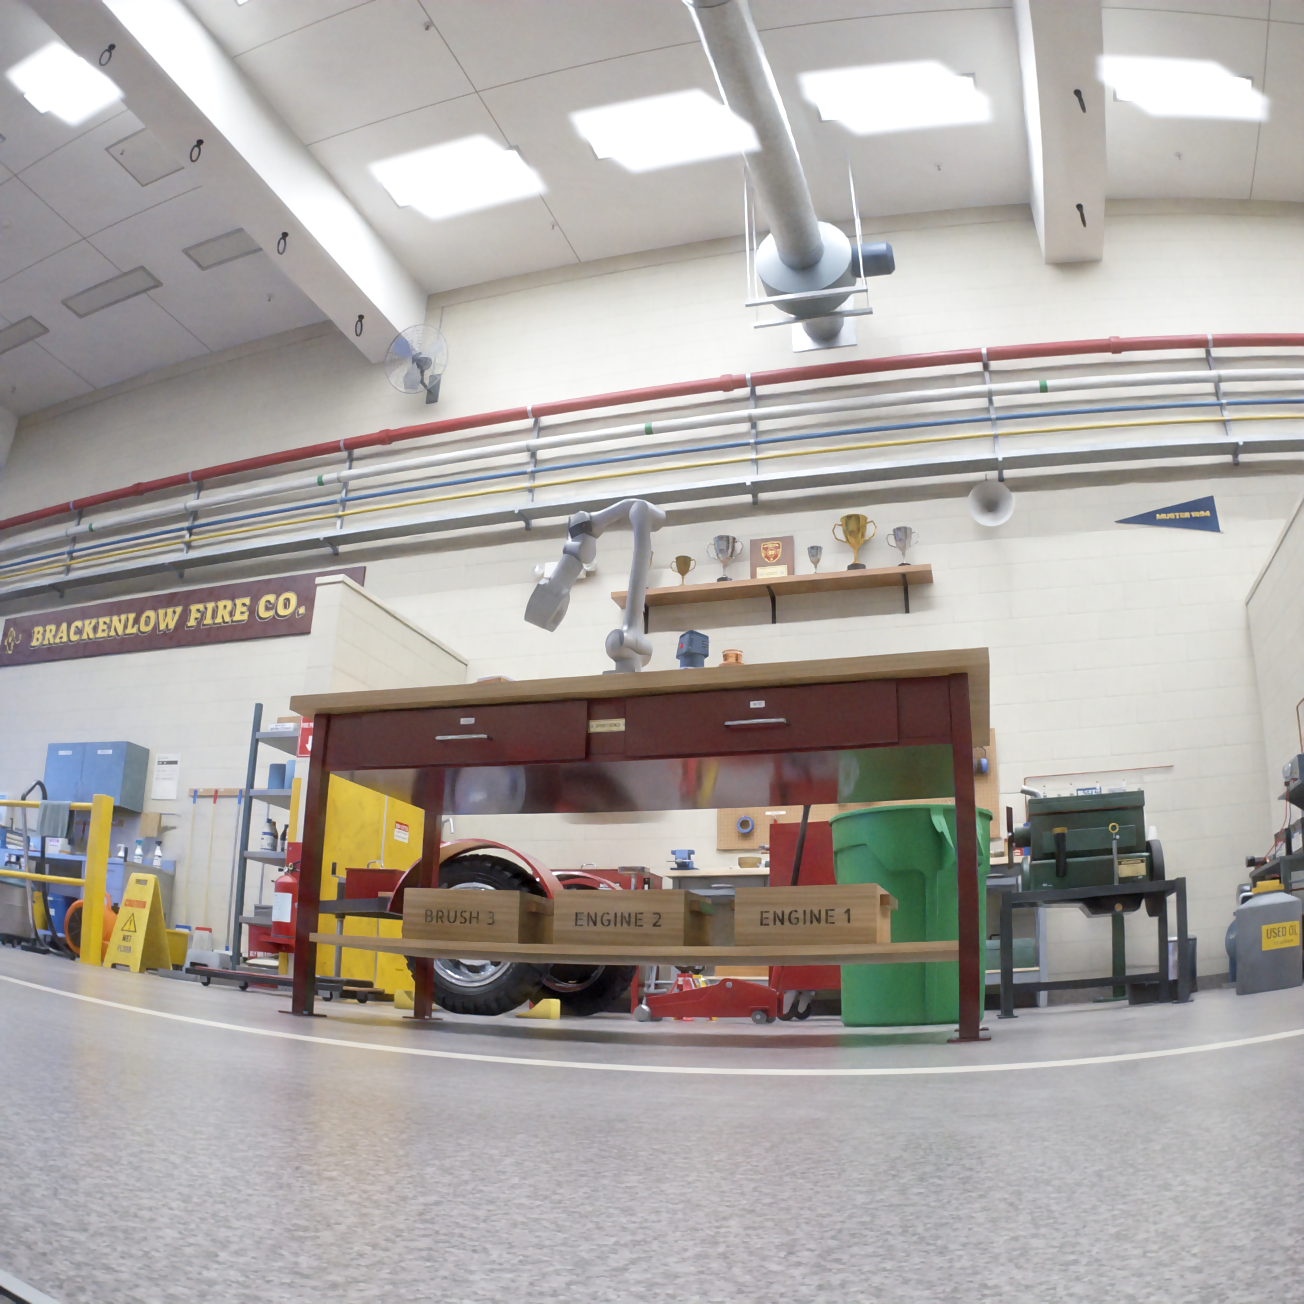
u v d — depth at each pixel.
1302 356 6.986
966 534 7.410
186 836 8.609
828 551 7.685
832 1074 1.299
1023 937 6.438
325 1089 0.852
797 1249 0.354
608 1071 1.337
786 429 8.105
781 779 2.699
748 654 7.619
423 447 9.112
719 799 2.971
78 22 5.135
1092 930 6.311
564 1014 5.321
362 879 5.165
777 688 2.458
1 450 11.176
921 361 7.757
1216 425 7.064
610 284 9.089
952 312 8.007
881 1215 0.411
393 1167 0.502
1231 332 7.235
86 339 10.031
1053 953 6.344
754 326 7.764
